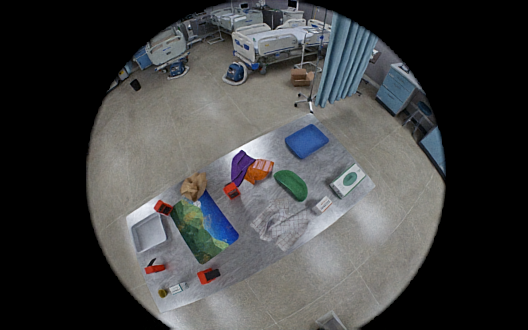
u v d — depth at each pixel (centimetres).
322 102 202.4
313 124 120.6
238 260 87.7
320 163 110.8
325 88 180.8
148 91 310.1
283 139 119.7
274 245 90.7
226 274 84.2
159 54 272.0
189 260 87.4
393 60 204.3
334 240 169.0
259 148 117.3
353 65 163.3
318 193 102.3
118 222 182.2
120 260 158.7
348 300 137.7
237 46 259.9
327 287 147.3
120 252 163.7
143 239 91.8
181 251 89.7
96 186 209.2
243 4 374.6
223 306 142.3
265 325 132.0
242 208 100.4
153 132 247.2
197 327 128.8
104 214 187.0
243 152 116.0
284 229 91.4
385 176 197.0
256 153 115.7
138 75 367.2
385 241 161.9
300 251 166.7
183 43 284.6
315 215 96.6
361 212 179.7
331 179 105.7
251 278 156.4
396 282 137.5
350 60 150.6
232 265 86.5
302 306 140.1
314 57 328.8
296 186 104.5
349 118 240.3
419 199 178.8
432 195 178.9
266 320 134.8
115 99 325.3
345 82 184.8
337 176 106.4
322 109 248.5
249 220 97.3
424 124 218.6
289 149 116.1
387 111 250.2
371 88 279.0
